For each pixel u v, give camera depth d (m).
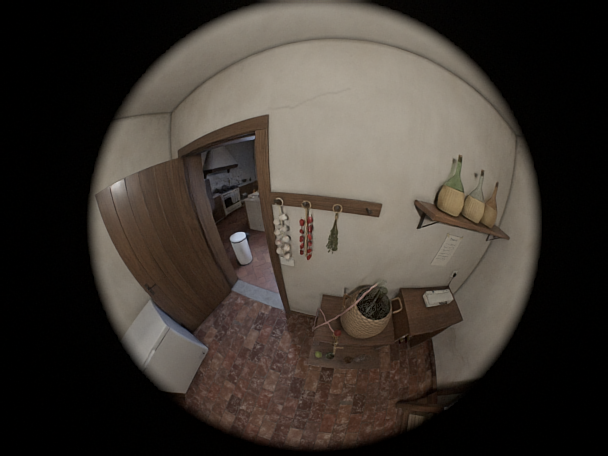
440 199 0.472
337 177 0.654
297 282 1.160
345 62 0.322
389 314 0.659
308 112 0.516
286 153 0.643
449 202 0.415
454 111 0.266
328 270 0.993
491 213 0.309
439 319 0.569
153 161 0.567
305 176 0.686
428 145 0.446
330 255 0.913
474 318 0.398
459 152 0.381
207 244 1.316
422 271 0.819
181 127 0.611
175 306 0.760
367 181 0.629
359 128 0.511
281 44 0.259
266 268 2.281
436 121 0.359
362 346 0.888
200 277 1.180
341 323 0.851
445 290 0.726
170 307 0.688
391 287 0.964
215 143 0.688
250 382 0.614
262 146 0.629
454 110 0.263
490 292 0.333
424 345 0.879
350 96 0.435
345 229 0.790
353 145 0.559
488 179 0.334
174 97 0.325
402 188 0.598
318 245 0.892
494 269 0.370
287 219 0.843
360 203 0.672
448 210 0.431
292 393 0.586
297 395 0.567
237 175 4.831
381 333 0.772
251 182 5.096
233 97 0.492
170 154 0.766
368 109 0.451
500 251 0.336
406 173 0.556
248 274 2.105
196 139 0.651
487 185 0.356
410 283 0.904
